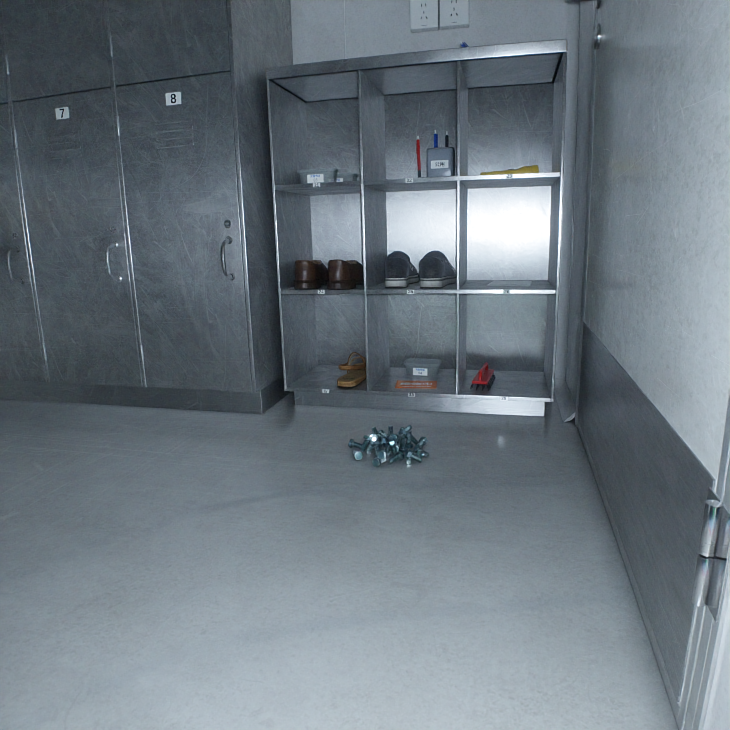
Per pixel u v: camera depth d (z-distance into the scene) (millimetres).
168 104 1417
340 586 808
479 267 1731
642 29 780
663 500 637
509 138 1625
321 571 846
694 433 548
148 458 1305
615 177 987
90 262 1582
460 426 1467
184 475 1206
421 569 844
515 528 953
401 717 578
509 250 1697
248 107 1440
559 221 1375
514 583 801
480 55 1329
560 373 1786
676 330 618
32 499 1101
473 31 1626
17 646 687
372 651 676
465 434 1407
